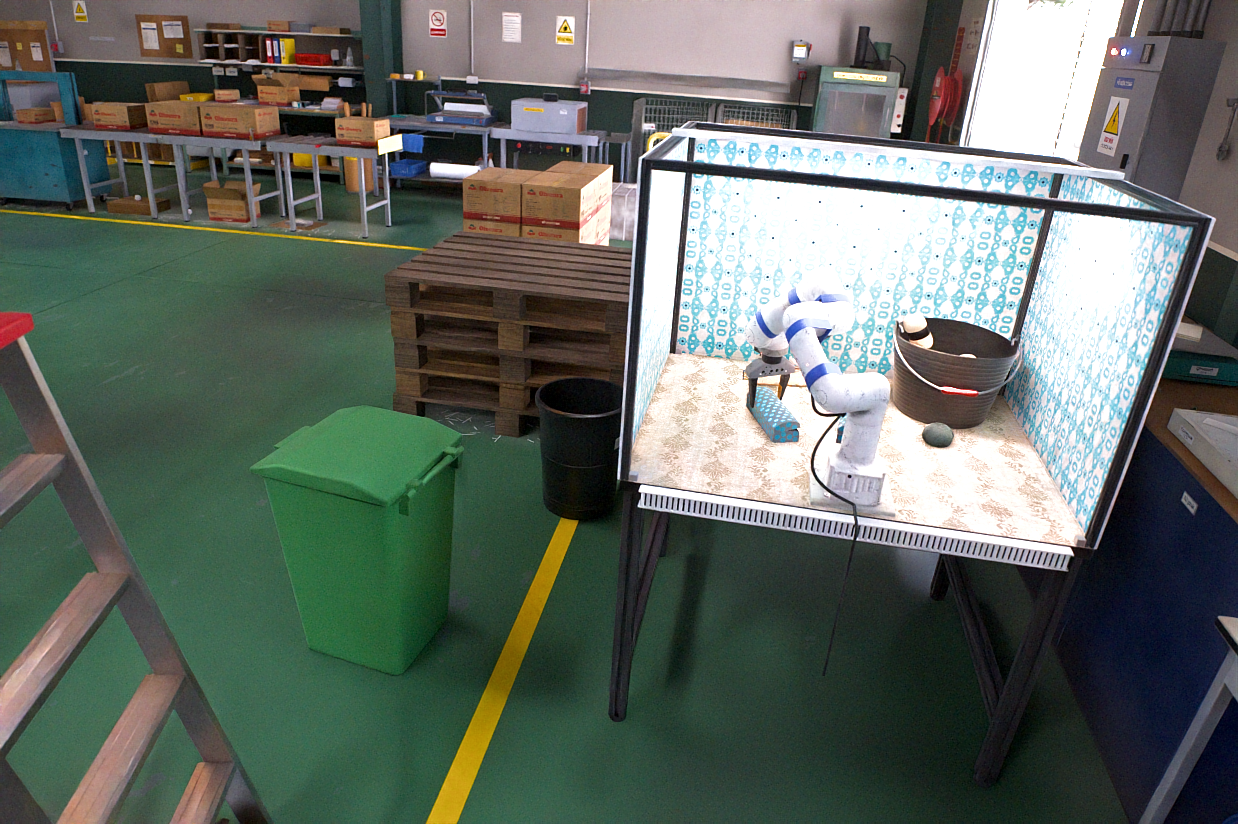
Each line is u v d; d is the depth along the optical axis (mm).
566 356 3447
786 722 2203
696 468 1909
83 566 2610
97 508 1388
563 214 4731
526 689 2259
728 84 8385
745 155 2309
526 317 3451
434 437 2233
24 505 1224
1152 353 1510
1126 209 1405
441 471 2138
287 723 2088
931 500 1836
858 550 2987
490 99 8969
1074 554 1701
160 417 3607
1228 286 2785
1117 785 1939
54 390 3790
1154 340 1505
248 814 1747
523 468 3395
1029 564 1698
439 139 9254
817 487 1839
